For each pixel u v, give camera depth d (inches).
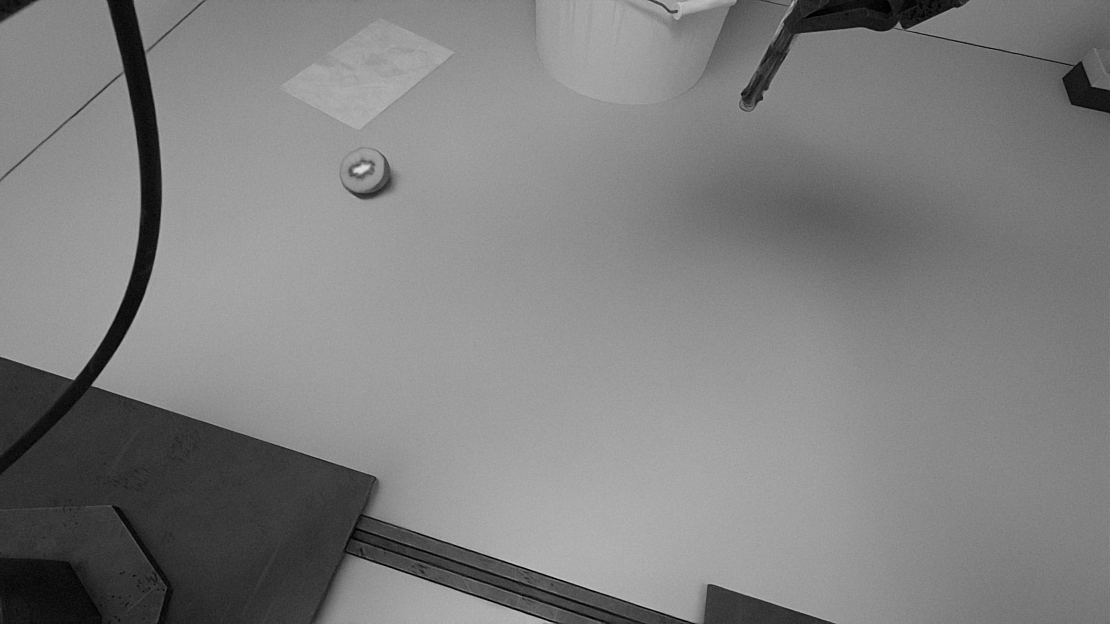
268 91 27.85
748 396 20.48
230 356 20.18
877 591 17.23
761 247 24.28
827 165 27.27
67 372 19.51
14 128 23.90
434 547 16.11
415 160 25.89
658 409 20.01
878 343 22.01
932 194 26.61
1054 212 26.43
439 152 26.26
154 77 27.93
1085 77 30.41
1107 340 22.70
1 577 12.52
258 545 15.67
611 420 19.70
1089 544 18.35
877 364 21.50
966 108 30.27
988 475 19.40
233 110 26.98
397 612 16.22
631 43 25.55
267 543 15.71
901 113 29.73
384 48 30.17
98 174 24.37
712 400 20.32
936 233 25.29
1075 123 30.11
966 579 17.56
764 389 20.67
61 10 24.45
